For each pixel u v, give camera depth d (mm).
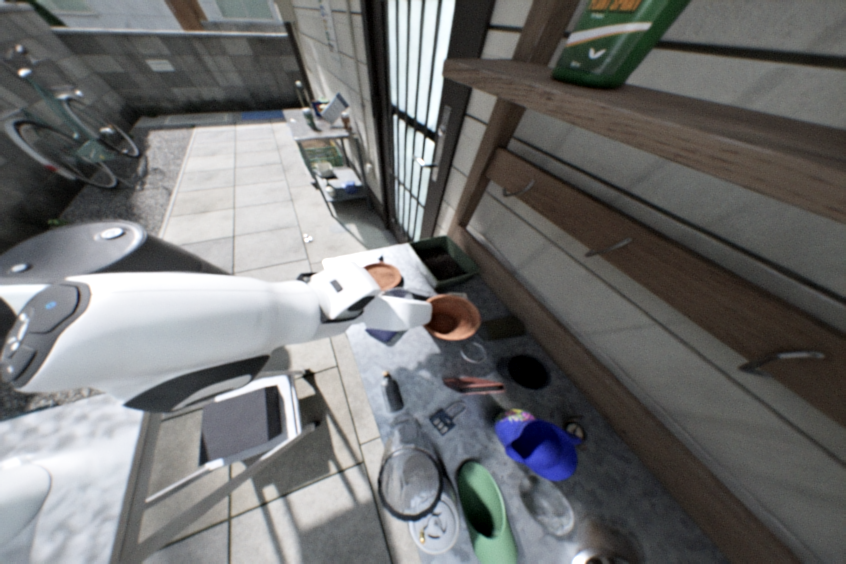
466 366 481
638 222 270
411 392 444
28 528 306
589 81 188
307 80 2399
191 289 116
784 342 202
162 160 2616
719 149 123
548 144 372
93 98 2781
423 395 442
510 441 306
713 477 301
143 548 326
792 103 180
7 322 134
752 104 196
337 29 1049
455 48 478
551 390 456
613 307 385
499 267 538
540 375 424
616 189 318
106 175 2353
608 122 162
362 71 981
